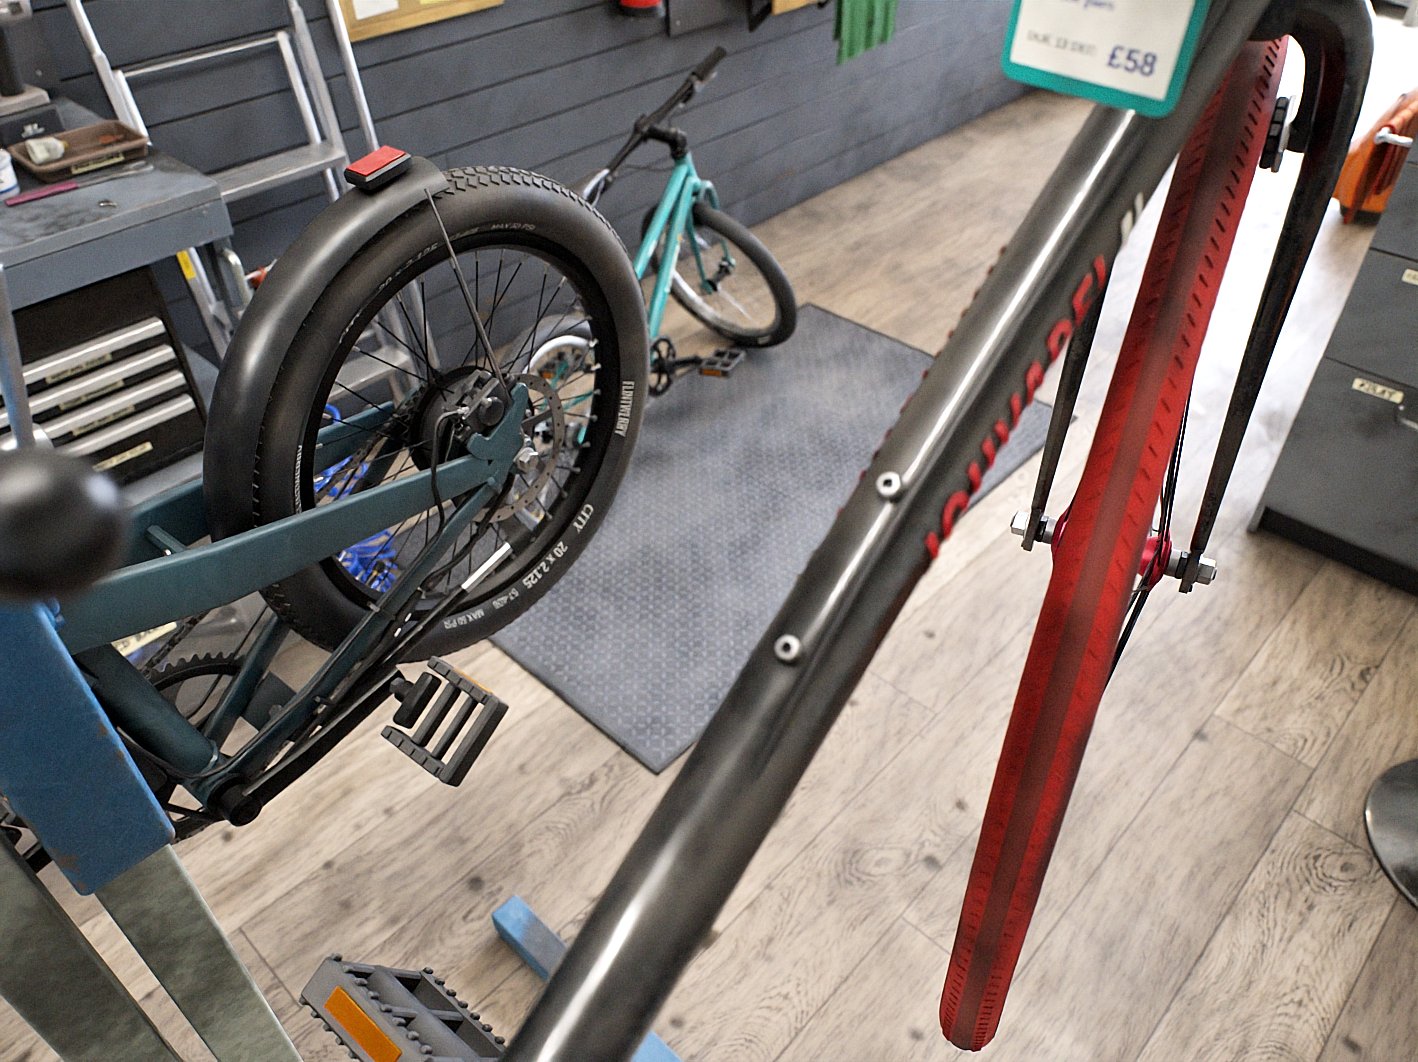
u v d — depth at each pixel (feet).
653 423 8.938
